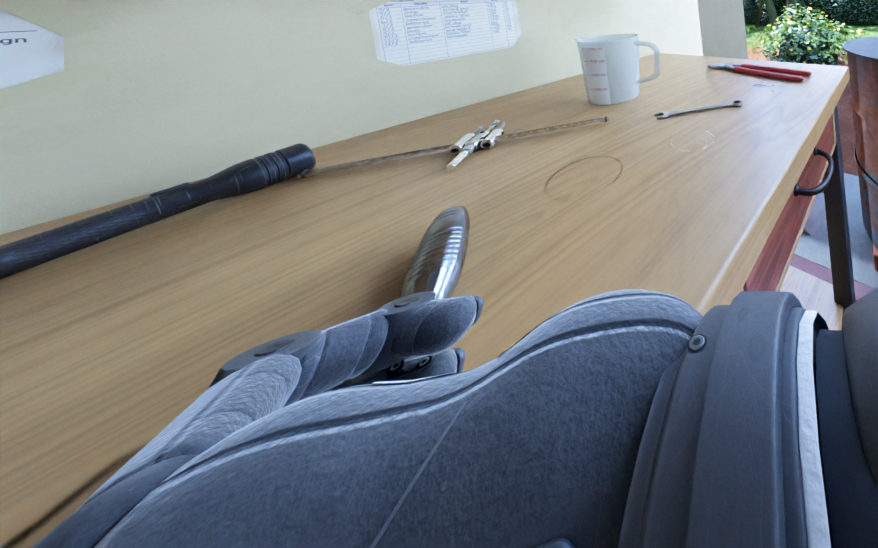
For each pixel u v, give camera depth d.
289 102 0.391
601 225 0.231
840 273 0.651
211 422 0.059
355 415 0.054
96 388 0.144
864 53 0.859
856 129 0.951
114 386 0.144
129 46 0.313
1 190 0.265
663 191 0.268
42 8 0.282
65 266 0.221
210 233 0.247
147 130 0.317
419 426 0.052
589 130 0.407
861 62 0.866
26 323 0.179
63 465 0.119
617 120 0.436
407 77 0.486
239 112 0.362
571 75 0.725
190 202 0.271
